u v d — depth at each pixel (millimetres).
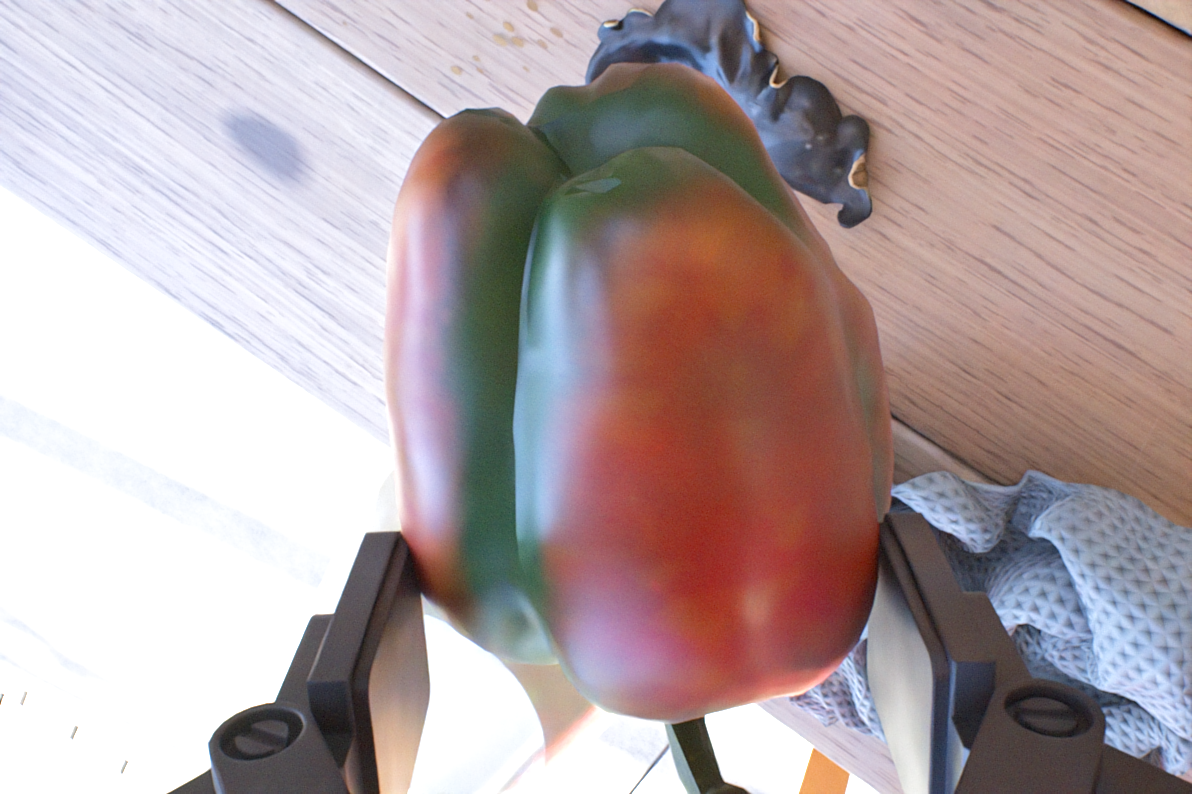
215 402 1660
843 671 441
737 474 152
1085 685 428
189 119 471
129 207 499
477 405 161
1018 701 151
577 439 152
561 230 150
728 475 152
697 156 161
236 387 1635
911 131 376
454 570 173
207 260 497
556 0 399
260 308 497
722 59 380
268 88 452
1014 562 403
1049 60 355
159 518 1794
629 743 1646
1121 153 359
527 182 157
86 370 1720
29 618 1991
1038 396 396
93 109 485
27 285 1690
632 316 147
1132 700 420
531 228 157
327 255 474
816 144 376
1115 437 393
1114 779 144
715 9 378
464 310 157
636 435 150
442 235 156
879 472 187
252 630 1823
